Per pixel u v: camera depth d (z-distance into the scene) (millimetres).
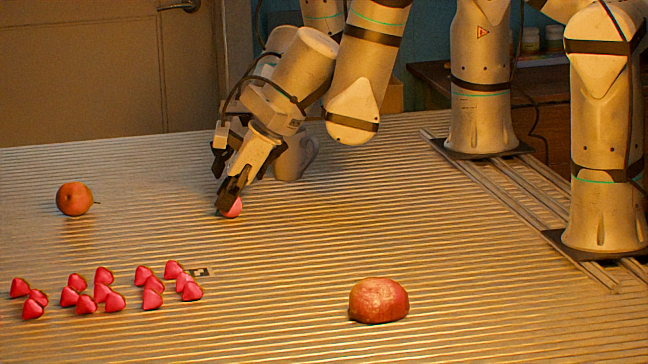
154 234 3437
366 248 3295
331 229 3430
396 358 2743
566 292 3015
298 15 5607
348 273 3159
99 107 5784
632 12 3074
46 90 5733
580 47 3050
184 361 2770
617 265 3133
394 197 3621
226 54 5626
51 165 3988
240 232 3428
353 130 3292
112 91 5780
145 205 3638
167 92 5808
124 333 2903
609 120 3081
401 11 3230
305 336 2854
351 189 3693
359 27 3237
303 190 3700
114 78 5771
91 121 5789
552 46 5766
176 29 5764
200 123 5857
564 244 3180
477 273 3127
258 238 3384
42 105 5742
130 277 3185
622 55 3026
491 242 3303
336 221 3472
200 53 5800
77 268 3249
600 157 3101
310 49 3356
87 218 3563
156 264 3253
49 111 5752
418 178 3755
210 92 5839
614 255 3109
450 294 3024
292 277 3148
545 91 5266
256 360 2761
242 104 3582
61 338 2892
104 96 5779
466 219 3451
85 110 5776
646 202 5346
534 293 3012
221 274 3180
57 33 5697
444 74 5559
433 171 3812
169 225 3492
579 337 2800
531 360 2719
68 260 3304
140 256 3304
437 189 3666
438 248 3284
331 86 3306
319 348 2799
